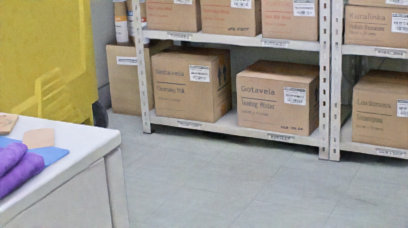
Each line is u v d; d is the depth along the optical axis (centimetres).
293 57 321.9
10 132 109.4
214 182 267.7
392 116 262.7
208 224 237.2
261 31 282.9
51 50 267.7
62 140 106.2
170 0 290.3
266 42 274.8
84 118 301.0
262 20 273.8
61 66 276.2
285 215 240.1
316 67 292.8
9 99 243.2
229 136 310.7
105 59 347.0
